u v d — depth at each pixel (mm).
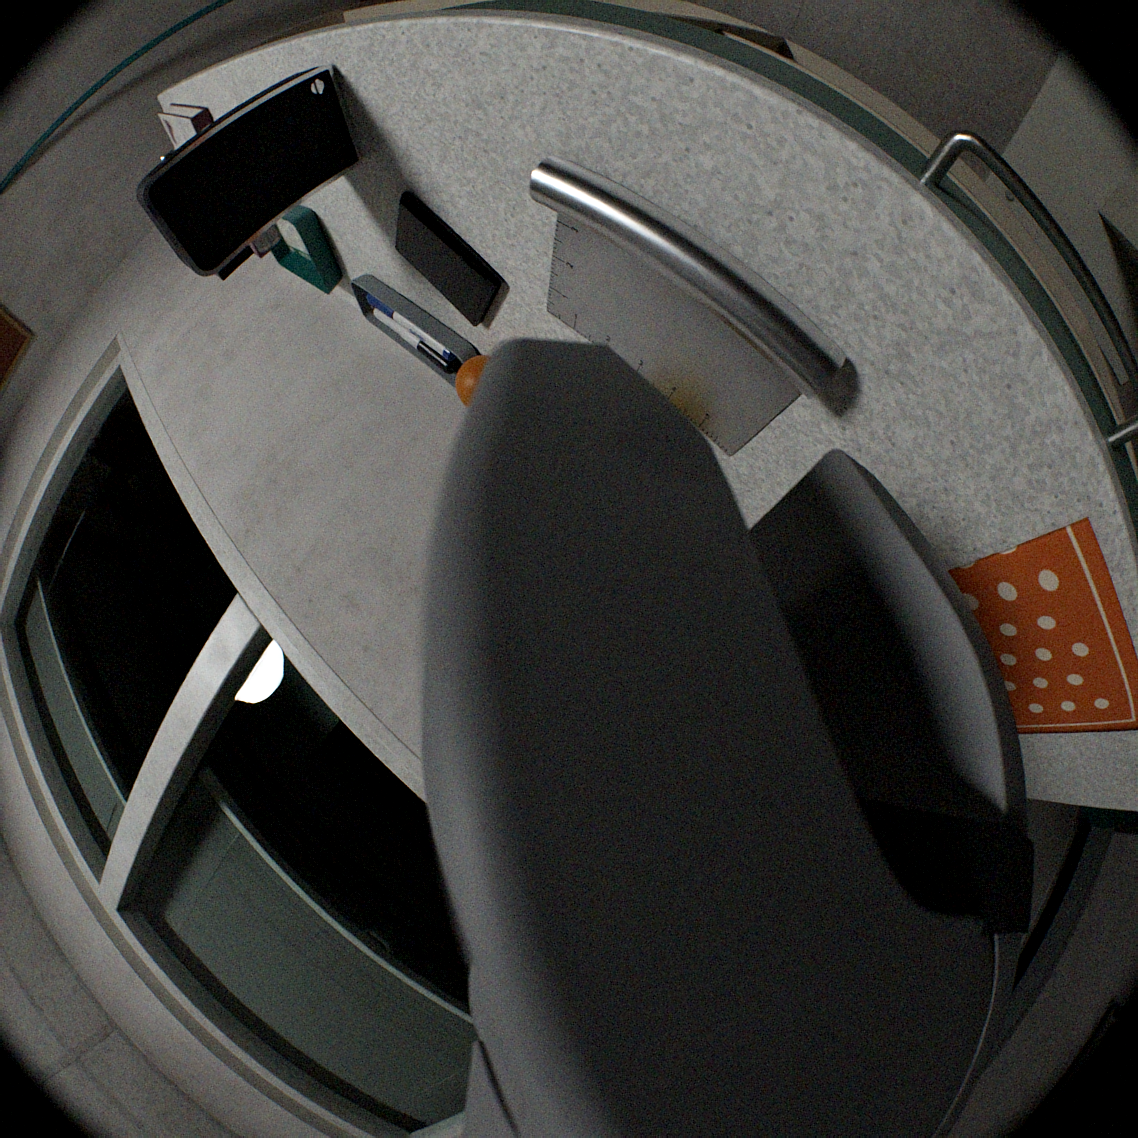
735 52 89
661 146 108
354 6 247
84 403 472
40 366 440
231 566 434
